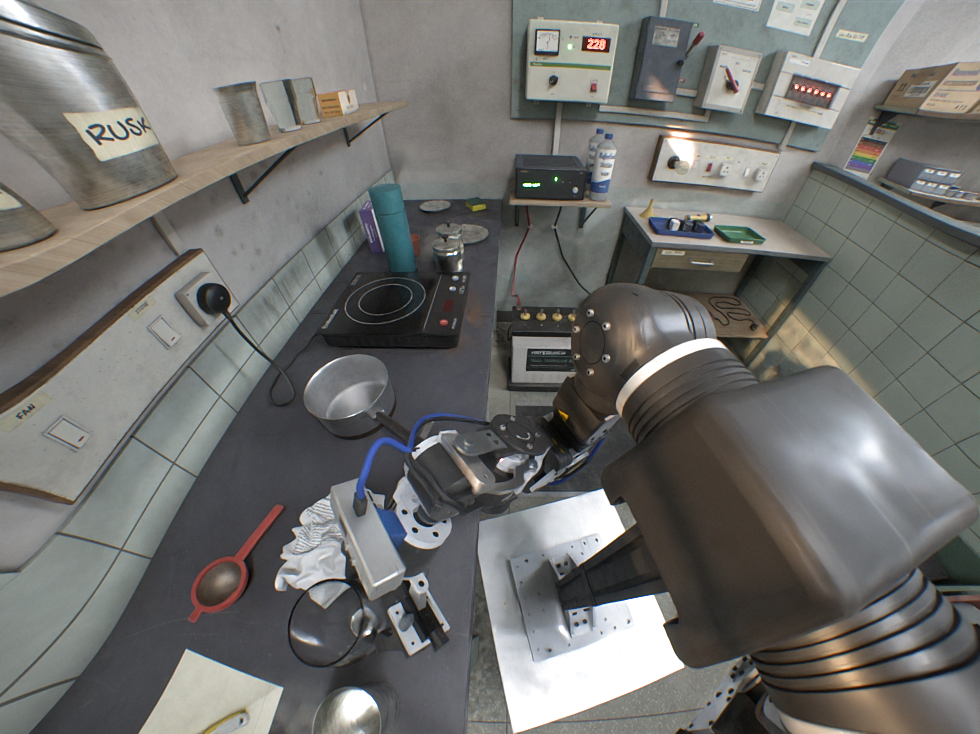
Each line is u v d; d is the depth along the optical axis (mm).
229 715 279
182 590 368
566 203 1223
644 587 268
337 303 758
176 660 308
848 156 1235
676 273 1809
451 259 882
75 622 287
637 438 219
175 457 452
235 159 354
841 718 87
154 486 410
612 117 1219
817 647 100
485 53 1076
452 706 310
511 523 794
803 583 92
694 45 936
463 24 1004
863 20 859
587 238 1664
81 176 219
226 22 461
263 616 360
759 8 879
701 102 1096
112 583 328
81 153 210
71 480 278
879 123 1092
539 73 1024
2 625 246
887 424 126
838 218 1201
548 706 533
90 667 294
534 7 950
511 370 1680
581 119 1231
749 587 117
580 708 529
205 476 495
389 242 861
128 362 354
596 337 248
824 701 92
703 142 1240
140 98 351
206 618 348
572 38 939
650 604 660
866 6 835
